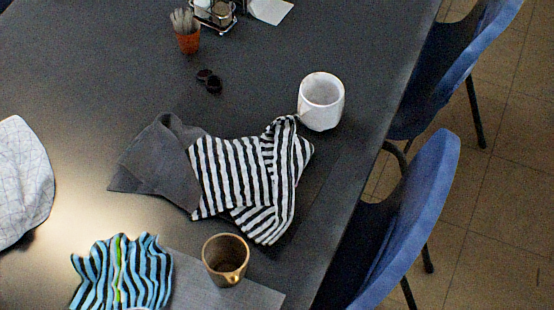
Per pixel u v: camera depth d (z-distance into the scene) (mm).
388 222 1550
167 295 1218
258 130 1448
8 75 1533
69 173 1386
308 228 1321
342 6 1666
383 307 2039
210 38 1601
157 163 1382
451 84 1590
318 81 1434
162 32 1611
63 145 1425
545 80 2552
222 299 1234
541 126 2428
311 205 1349
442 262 2123
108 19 1635
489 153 2359
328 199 1358
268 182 1347
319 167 1398
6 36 1603
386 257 1331
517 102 2489
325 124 1417
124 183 1367
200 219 1330
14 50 1577
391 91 1516
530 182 2293
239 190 1324
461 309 2036
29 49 1579
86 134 1442
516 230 2189
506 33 2688
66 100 1493
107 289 1225
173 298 1234
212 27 1600
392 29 1624
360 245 1617
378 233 1584
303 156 1375
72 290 1242
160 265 1244
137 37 1601
